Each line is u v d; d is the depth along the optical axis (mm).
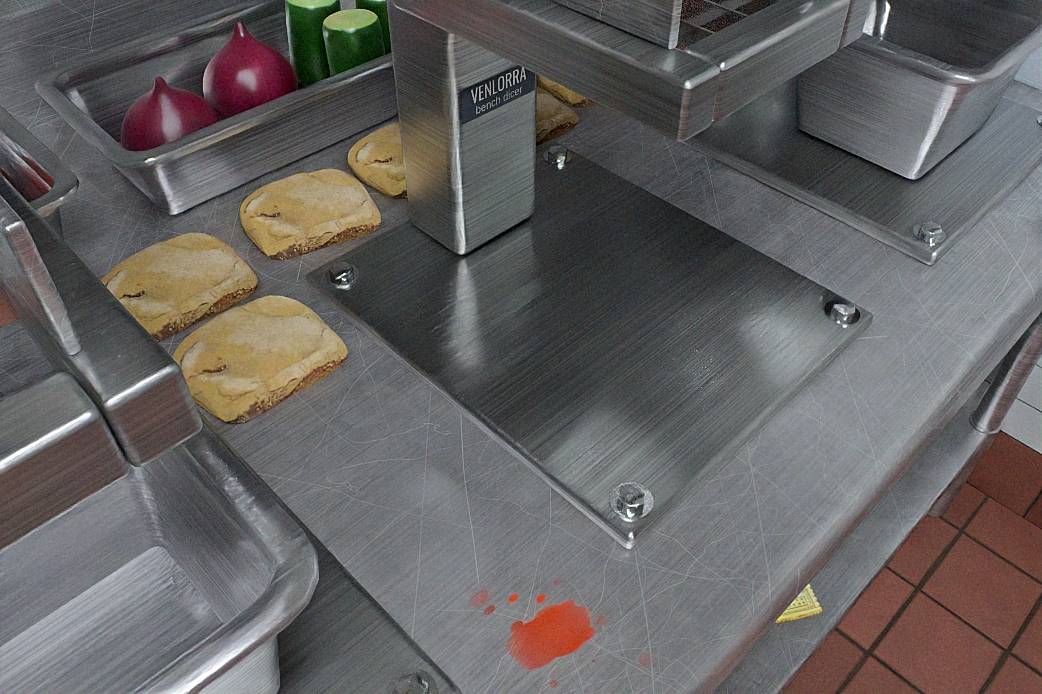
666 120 323
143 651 367
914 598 1385
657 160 661
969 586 1399
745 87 336
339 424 475
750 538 423
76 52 695
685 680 373
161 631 374
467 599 400
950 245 574
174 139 596
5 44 653
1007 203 623
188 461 324
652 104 324
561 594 402
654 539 423
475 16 372
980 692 1273
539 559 415
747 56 325
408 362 495
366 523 429
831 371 503
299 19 688
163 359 209
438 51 458
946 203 602
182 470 332
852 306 515
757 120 681
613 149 672
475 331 509
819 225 603
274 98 658
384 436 469
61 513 205
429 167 523
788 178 623
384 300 529
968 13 652
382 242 570
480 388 477
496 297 531
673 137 325
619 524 415
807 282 541
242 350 486
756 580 406
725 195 628
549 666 377
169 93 596
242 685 313
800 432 470
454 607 397
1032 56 737
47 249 240
